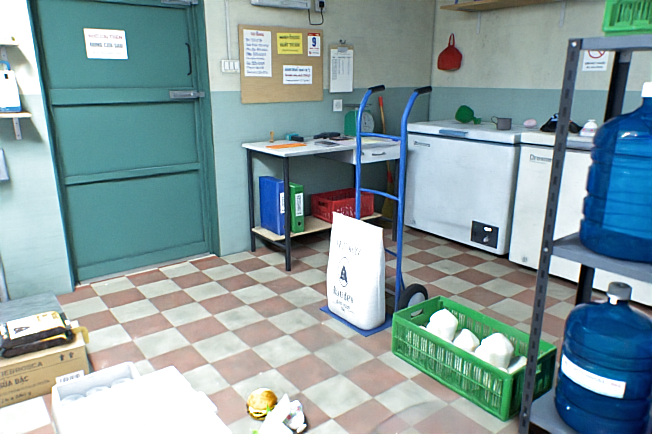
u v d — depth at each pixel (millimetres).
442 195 3586
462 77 4012
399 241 2396
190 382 2026
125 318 2553
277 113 3416
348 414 1836
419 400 1916
